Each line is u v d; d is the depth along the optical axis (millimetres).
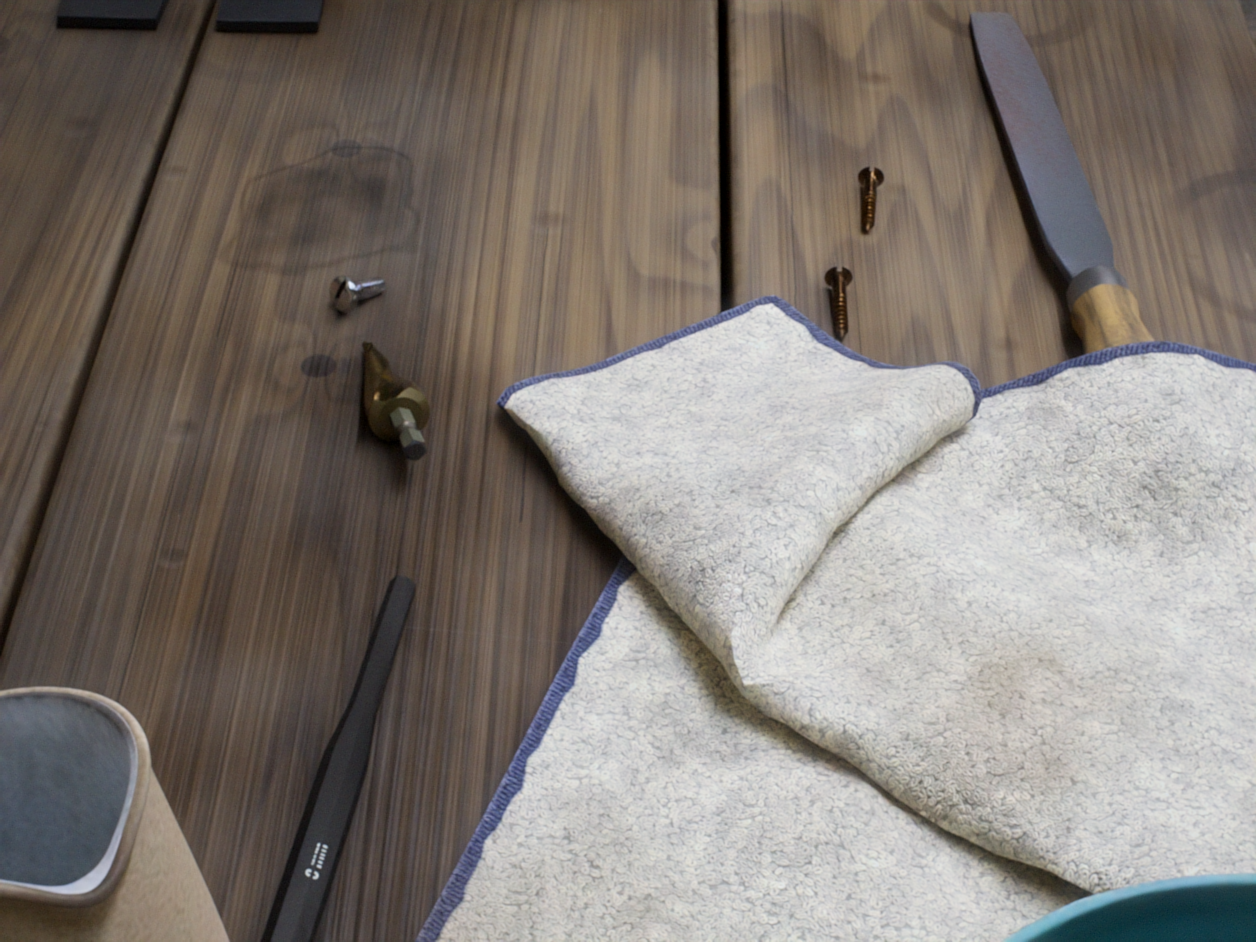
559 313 806
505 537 717
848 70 942
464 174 870
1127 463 723
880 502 708
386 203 853
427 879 613
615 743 649
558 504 730
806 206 864
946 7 987
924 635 664
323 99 906
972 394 739
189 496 724
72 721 458
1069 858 603
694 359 779
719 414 742
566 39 950
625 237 843
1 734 462
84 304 797
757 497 681
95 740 458
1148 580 710
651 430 737
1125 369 740
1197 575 712
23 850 494
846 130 906
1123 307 786
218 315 796
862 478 695
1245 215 877
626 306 811
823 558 692
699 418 743
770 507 675
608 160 882
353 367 777
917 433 717
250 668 669
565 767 641
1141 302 829
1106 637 671
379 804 632
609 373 773
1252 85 953
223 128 887
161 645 674
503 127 896
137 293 803
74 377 769
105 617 681
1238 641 693
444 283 816
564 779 638
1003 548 710
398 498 728
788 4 982
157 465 734
